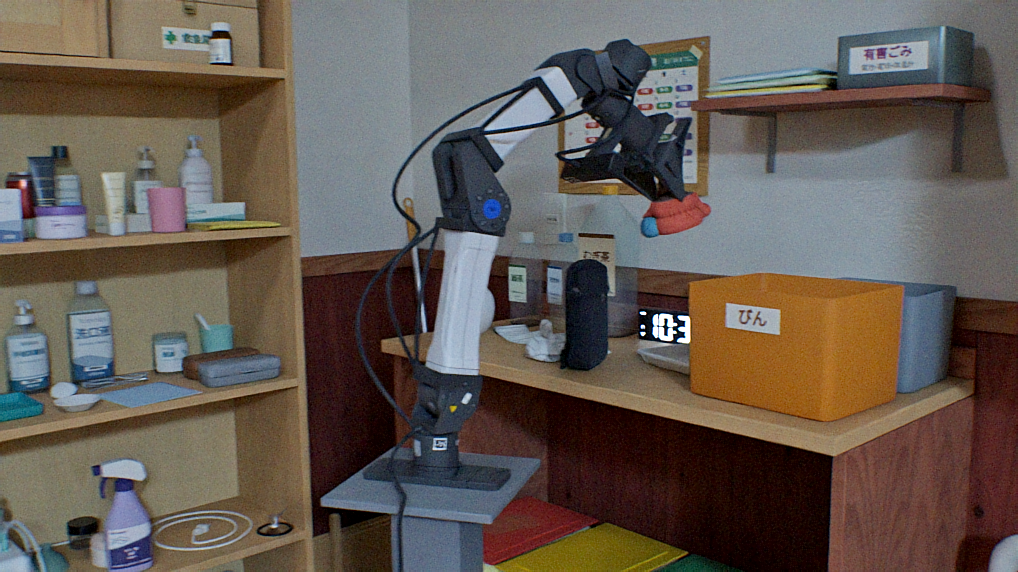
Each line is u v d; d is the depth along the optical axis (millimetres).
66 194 1838
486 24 2266
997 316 1443
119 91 1966
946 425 1421
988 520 1491
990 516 1488
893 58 1384
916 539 1381
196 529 1986
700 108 1612
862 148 1598
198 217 1959
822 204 1663
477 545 1322
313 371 2373
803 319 1247
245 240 2084
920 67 1357
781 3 1683
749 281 1500
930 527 1414
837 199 1641
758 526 1819
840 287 1416
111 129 1961
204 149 2106
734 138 1785
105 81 1878
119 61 1661
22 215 1776
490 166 1255
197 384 1916
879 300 1287
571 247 2129
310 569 2027
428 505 1192
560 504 2226
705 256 1861
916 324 1370
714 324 1364
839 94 1422
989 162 1446
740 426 1282
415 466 1284
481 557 1341
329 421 2419
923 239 1535
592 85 1319
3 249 1557
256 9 1890
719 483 1878
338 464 2449
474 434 2074
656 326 1835
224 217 1997
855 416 1275
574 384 1510
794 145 1693
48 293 1903
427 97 2461
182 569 1826
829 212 1655
